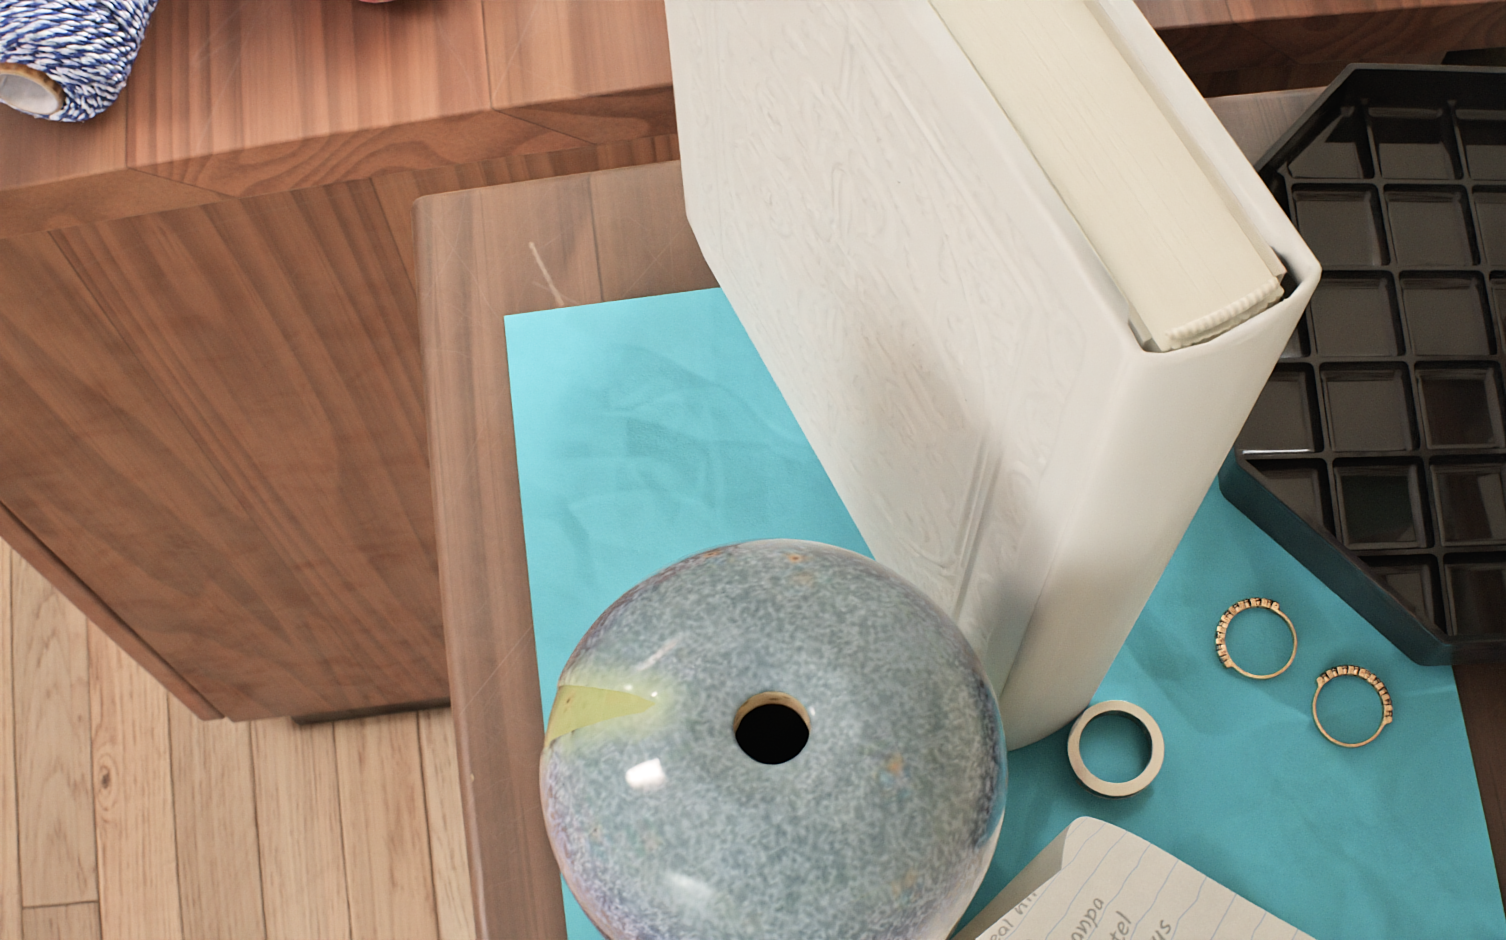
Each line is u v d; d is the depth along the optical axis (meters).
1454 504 0.465
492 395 0.486
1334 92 0.487
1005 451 0.324
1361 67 0.488
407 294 0.731
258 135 0.585
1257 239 0.258
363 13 0.600
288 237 0.678
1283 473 0.468
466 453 0.480
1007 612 0.369
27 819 1.279
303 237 0.680
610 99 0.590
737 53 0.370
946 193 0.290
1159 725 0.450
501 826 0.447
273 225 0.669
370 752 1.291
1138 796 0.444
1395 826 0.439
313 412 0.817
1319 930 0.431
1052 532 0.317
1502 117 0.504
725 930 0.296
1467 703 0.450
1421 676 0.452
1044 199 0.257
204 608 1.026
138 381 0.765
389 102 0.588
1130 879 0.431
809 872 0.293
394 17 0.599
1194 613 0.460
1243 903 0.433
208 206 0.650
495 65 0.591
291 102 0.589
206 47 0.598
